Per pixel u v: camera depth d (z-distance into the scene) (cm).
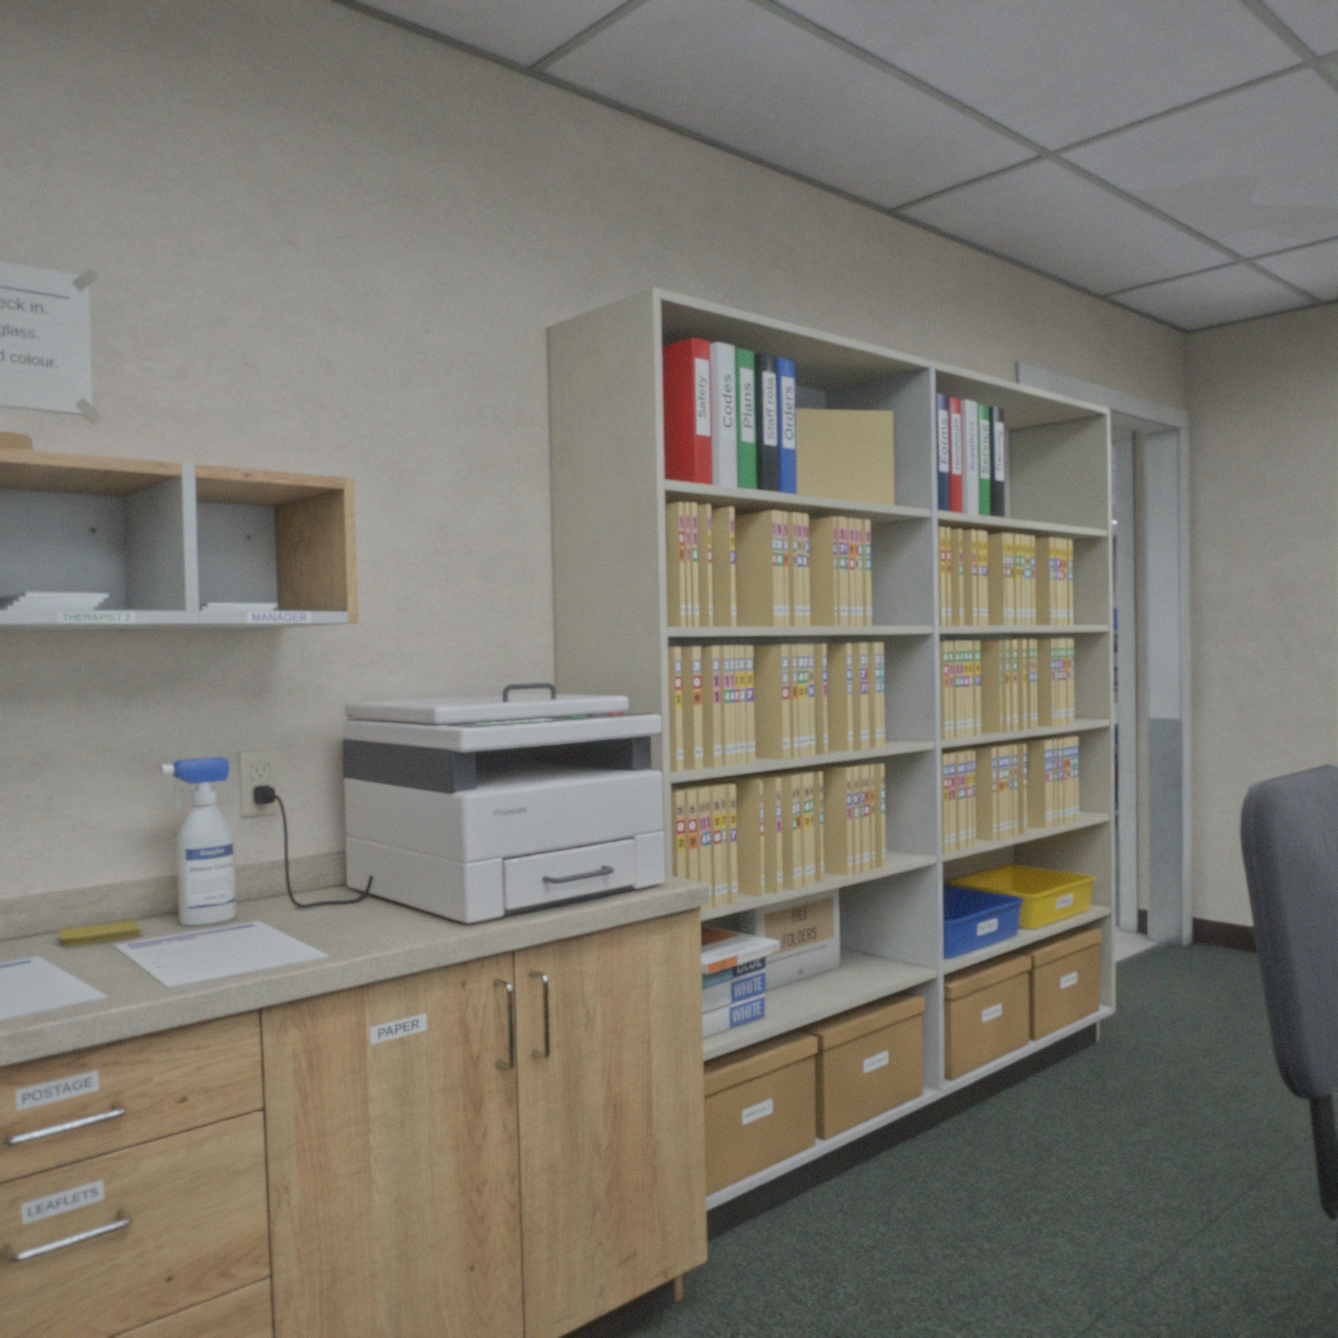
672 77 238.9
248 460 197.1
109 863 182.3
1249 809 155.2
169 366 187.9
